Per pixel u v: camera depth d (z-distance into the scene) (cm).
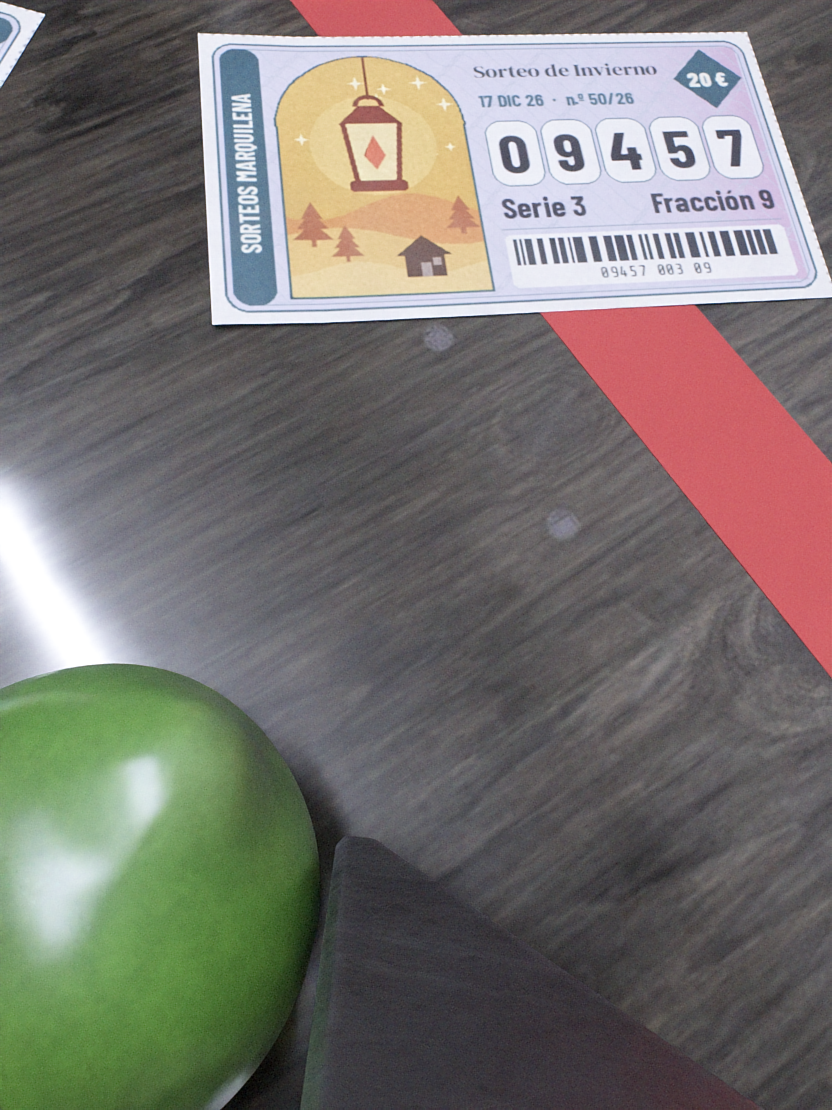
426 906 7.7
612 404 15.0
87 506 13.6
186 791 7.0
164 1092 7.0
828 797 13.0
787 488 14.7
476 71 17.4
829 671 13.6
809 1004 11.9
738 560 14.2
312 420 14.4
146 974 6.8
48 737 7.3
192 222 15.6
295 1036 11.3
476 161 16.6
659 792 12.8
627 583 13.9
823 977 12.1
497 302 15.5
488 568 13.8
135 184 15.8
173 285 15.1
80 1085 6.6
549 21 18.1
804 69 18.3
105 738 7.2
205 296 15.1
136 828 6.9
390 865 8.7
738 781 12.9
